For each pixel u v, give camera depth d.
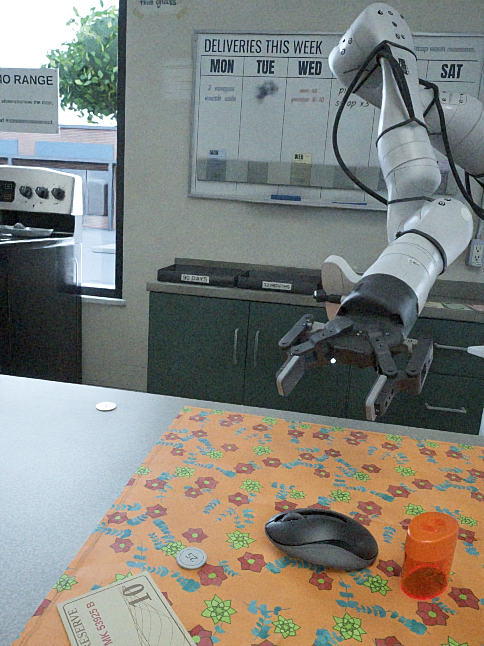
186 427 0.620
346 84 0.756
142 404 0.684
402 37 0.694
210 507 0.456
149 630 0.316
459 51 1.862
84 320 2.356
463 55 1.862
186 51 2.037
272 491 0.490
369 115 1.958
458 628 0.338
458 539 0.433
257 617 0.336
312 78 1.966
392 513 0.465
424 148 0.649
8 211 2.178
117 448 0.556
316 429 0.639
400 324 0.489
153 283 1.899
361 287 0.514
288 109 2.004
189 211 2.167
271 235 2.128
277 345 1.871
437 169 0.648
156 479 0.497
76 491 0.469
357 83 0.747
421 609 0.352
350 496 0.489
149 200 2.188
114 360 2.372
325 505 0.471
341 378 1.855
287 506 0.466
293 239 2.116
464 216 0.605
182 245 2.203
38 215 2.158
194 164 2.111
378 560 0.400
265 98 2.010
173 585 0.359
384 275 0.519
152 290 1.905
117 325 2.333
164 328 1.934
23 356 1.853
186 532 0.419
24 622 0.321
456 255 0.599
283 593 0.359
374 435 0.633
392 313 0.488
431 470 0.552
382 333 0.482
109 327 2.342
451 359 1.774
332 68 0.757
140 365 2.354
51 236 2.087
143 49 2.064
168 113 2.099
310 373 1.871
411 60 0.692
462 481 0.533
